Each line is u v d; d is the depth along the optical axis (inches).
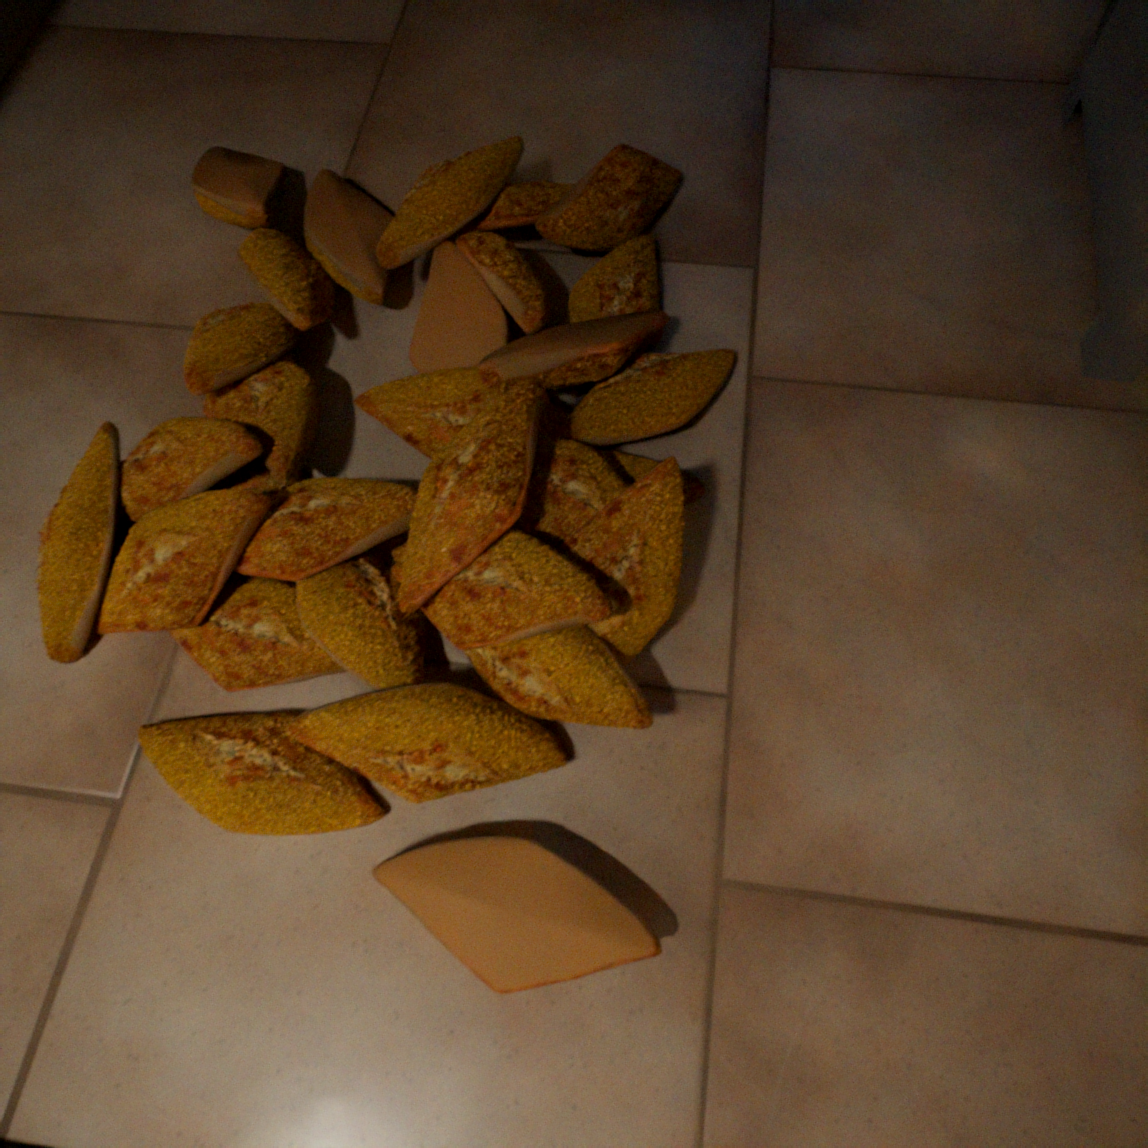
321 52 29.43
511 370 19.78
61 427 22.97
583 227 22.85
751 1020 16.47
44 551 19.47
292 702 19.48
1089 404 22.29
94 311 24.71
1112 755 18.40
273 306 21.93
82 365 23.86
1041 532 20.72
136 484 19.44
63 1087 16.36
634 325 21.28
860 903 17.32
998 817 17.93
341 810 17.87
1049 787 18.16
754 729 18.89
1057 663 19.31
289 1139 15.88
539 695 17.67
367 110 28.11
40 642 20.31
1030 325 23.42
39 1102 16.27
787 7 29.68
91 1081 16.39
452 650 19.89
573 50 29.06
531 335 21.41
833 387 22.76
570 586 16.59
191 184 24.71
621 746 18.80
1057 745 18.53
